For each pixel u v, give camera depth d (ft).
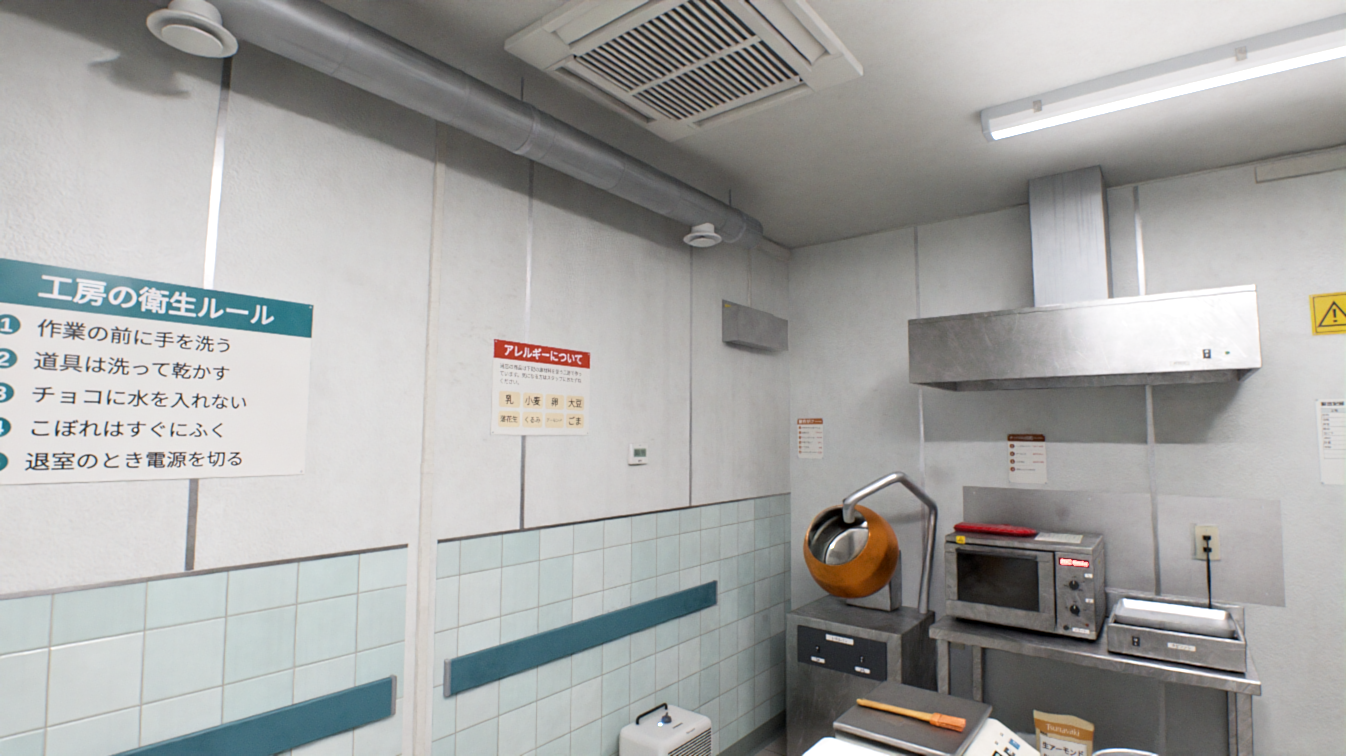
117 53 4.250
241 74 4.857
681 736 7.296
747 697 9.947
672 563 8.669
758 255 10.877
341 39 4.549
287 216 5.086
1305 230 7.355
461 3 5.038
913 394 10.134
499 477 6.566
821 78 5.920
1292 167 7.391
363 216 5.578
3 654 3.672
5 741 3.649
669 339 8.868
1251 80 5.920
